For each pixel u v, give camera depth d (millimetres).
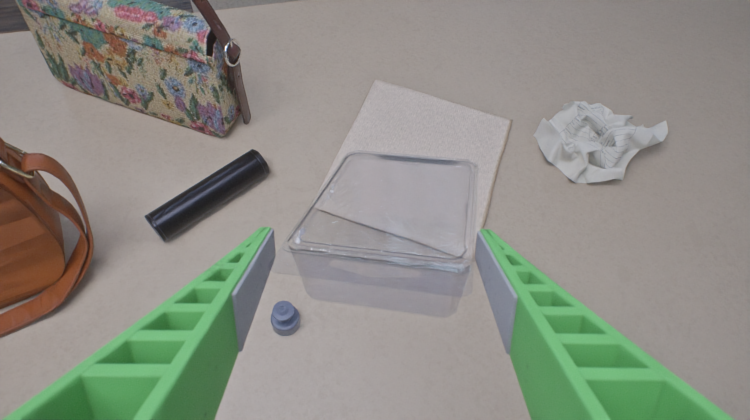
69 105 680
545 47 821
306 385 501
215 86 590
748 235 642
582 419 87
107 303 533
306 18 818
